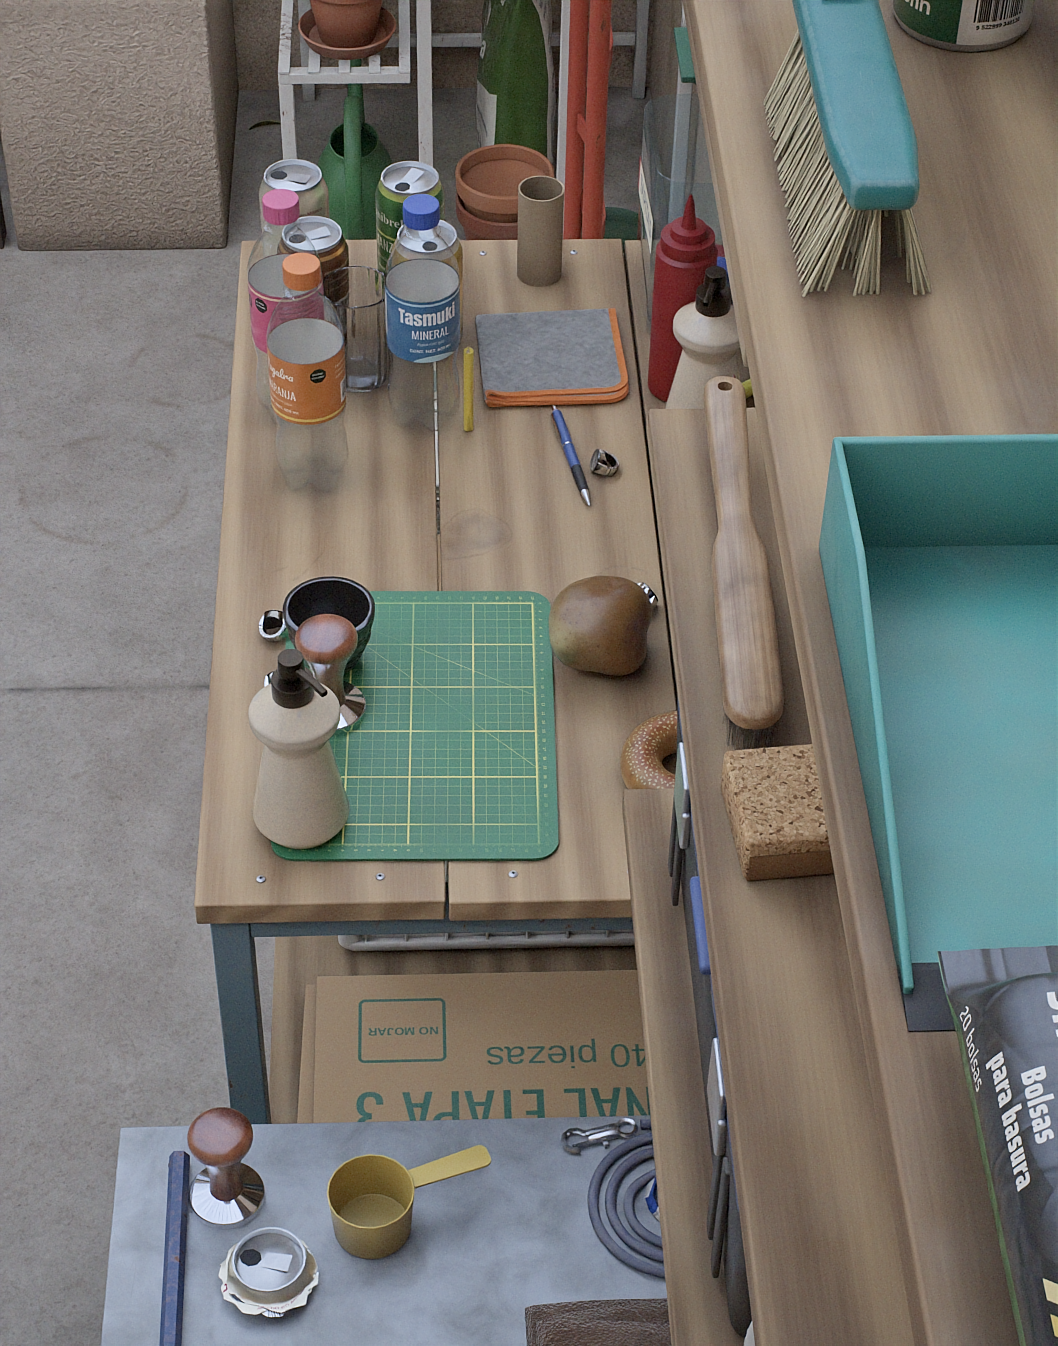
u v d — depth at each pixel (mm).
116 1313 1839
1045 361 990
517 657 2056
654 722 1962
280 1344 1823
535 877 1890
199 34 3672
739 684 1249
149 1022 2849
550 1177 1929
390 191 2335
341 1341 1825
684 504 1402
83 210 3877
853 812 815
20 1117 2753
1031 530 902
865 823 812
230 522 2177
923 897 786
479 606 2099
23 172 3825
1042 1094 675
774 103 1110
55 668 3259
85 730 3179
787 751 1225
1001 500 891
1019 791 819
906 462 877
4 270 3890
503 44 3862
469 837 1914
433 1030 2528
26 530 3453
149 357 3736
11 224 3979
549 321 2377
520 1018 2540
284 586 2119
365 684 2031
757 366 988
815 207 1045
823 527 895
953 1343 677
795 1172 1084
